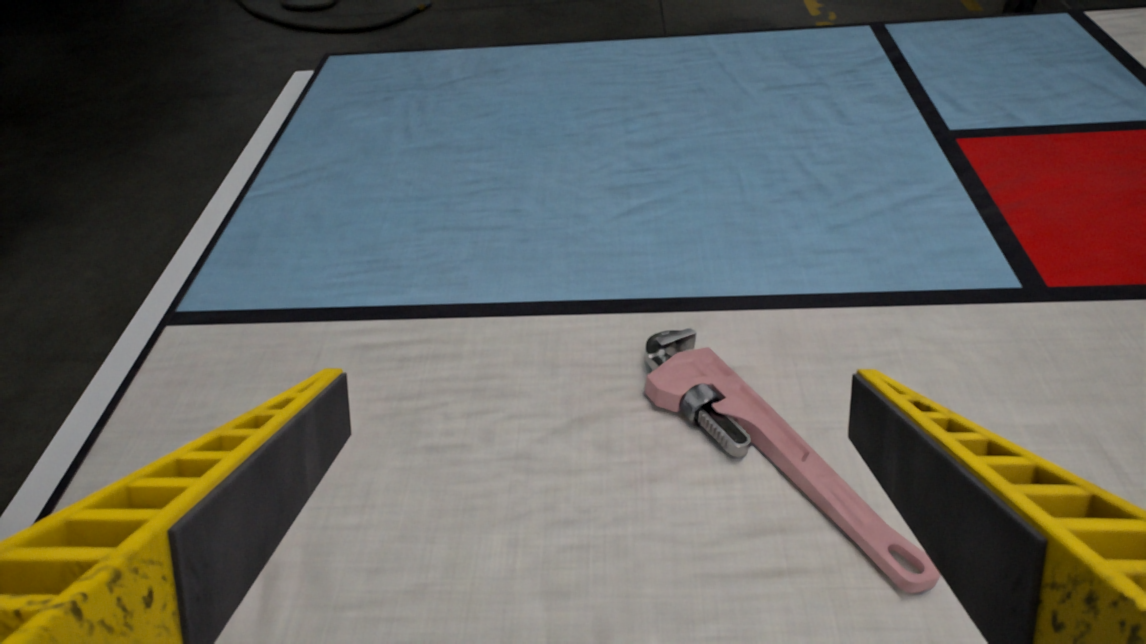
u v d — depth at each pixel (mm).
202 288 799
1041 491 111
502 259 797
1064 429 592
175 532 104
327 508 590
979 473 117
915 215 798
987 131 902
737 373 658
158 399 688
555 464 604
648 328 706
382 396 670
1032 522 103
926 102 960
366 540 567
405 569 548
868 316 696
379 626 519
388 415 654
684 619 506
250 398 680
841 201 825
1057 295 698
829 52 1079
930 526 131
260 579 551
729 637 495
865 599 507
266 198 915
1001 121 915
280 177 947
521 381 670
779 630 496
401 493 595
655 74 1071
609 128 974
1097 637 90
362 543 566
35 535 102
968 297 704
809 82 1021
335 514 586
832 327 690
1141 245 738
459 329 725
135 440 655
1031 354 649
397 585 539
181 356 727
